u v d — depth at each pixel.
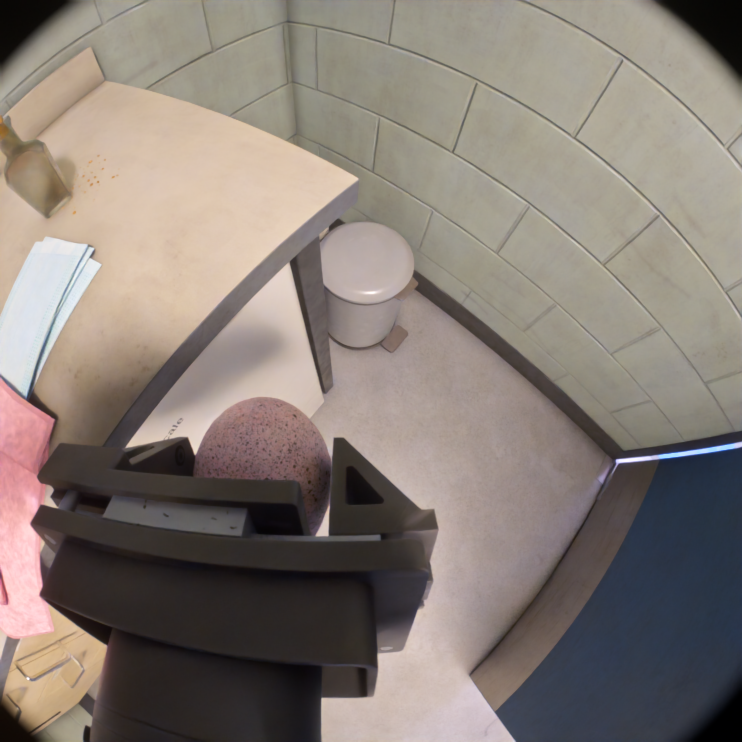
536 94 0.406
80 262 0.221
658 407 0.764
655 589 0.567
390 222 1.014
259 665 0.053
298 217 0.246
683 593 0.471
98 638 0.063
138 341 0.216
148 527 0.065
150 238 0.236
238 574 0.062
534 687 0.649
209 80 0.517
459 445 1.119
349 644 0.051
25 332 0.196
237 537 0.069
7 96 0.169
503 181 0.627
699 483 0.645
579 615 0.750
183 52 0.404
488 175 0.640
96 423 0.200
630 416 0.893
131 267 0.229
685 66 0.165
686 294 0.480
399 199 0.898
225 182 0.252
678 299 0.505
